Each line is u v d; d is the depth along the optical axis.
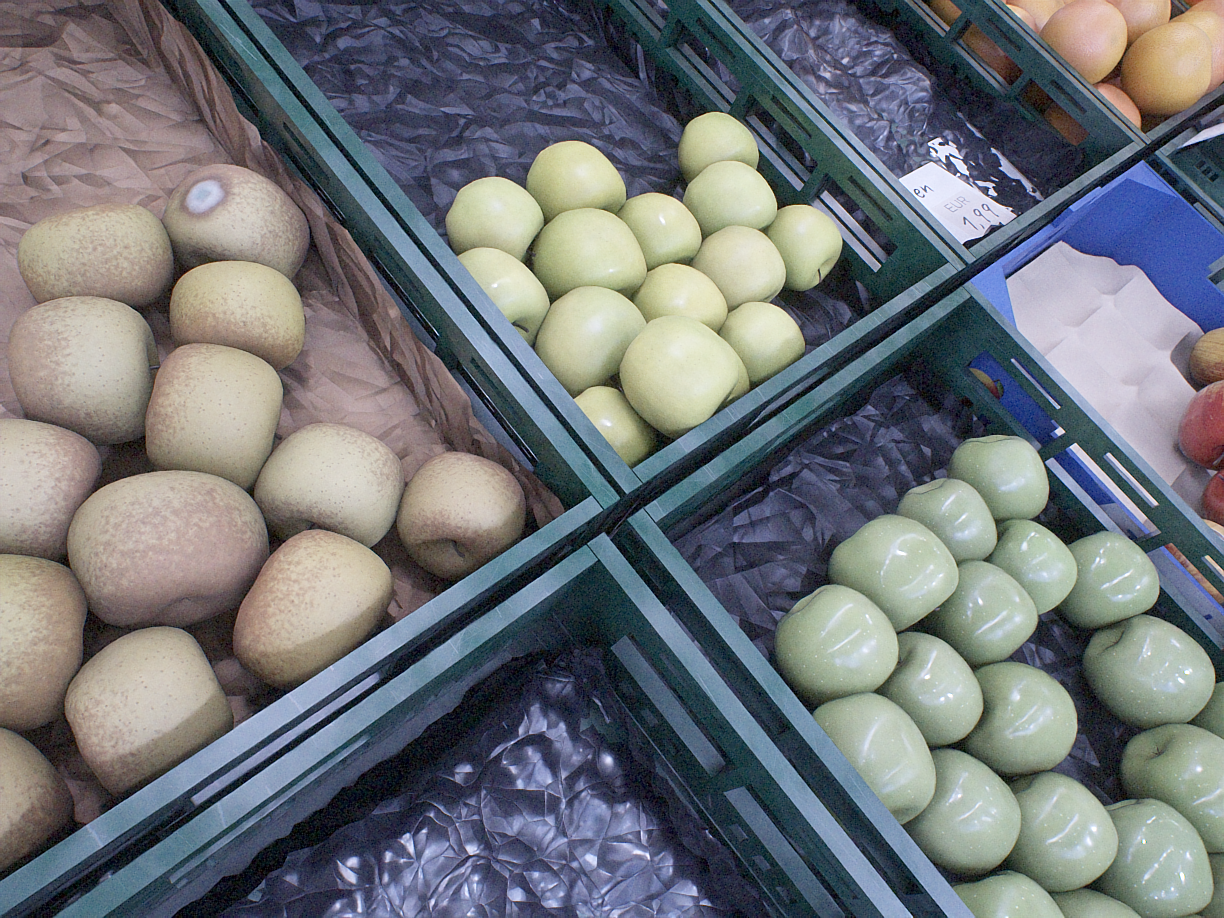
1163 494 0.631
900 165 0.892
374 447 0.468
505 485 0.481
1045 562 0.603
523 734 0.488
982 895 0.475
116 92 0.611
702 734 0.480
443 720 0.476
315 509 0.448
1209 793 0.547
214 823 0.334
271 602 0.407
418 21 0.757
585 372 0.558
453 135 0.706
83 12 0.635
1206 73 0.928
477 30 0.779
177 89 0.623
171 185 0.587
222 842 0.374
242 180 0.511
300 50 0.693
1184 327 0.930
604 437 0.531
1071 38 0.924
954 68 1.022
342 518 0.451
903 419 0.720
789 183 0.758
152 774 0.368
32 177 0.551
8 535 0.395
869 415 0.710
